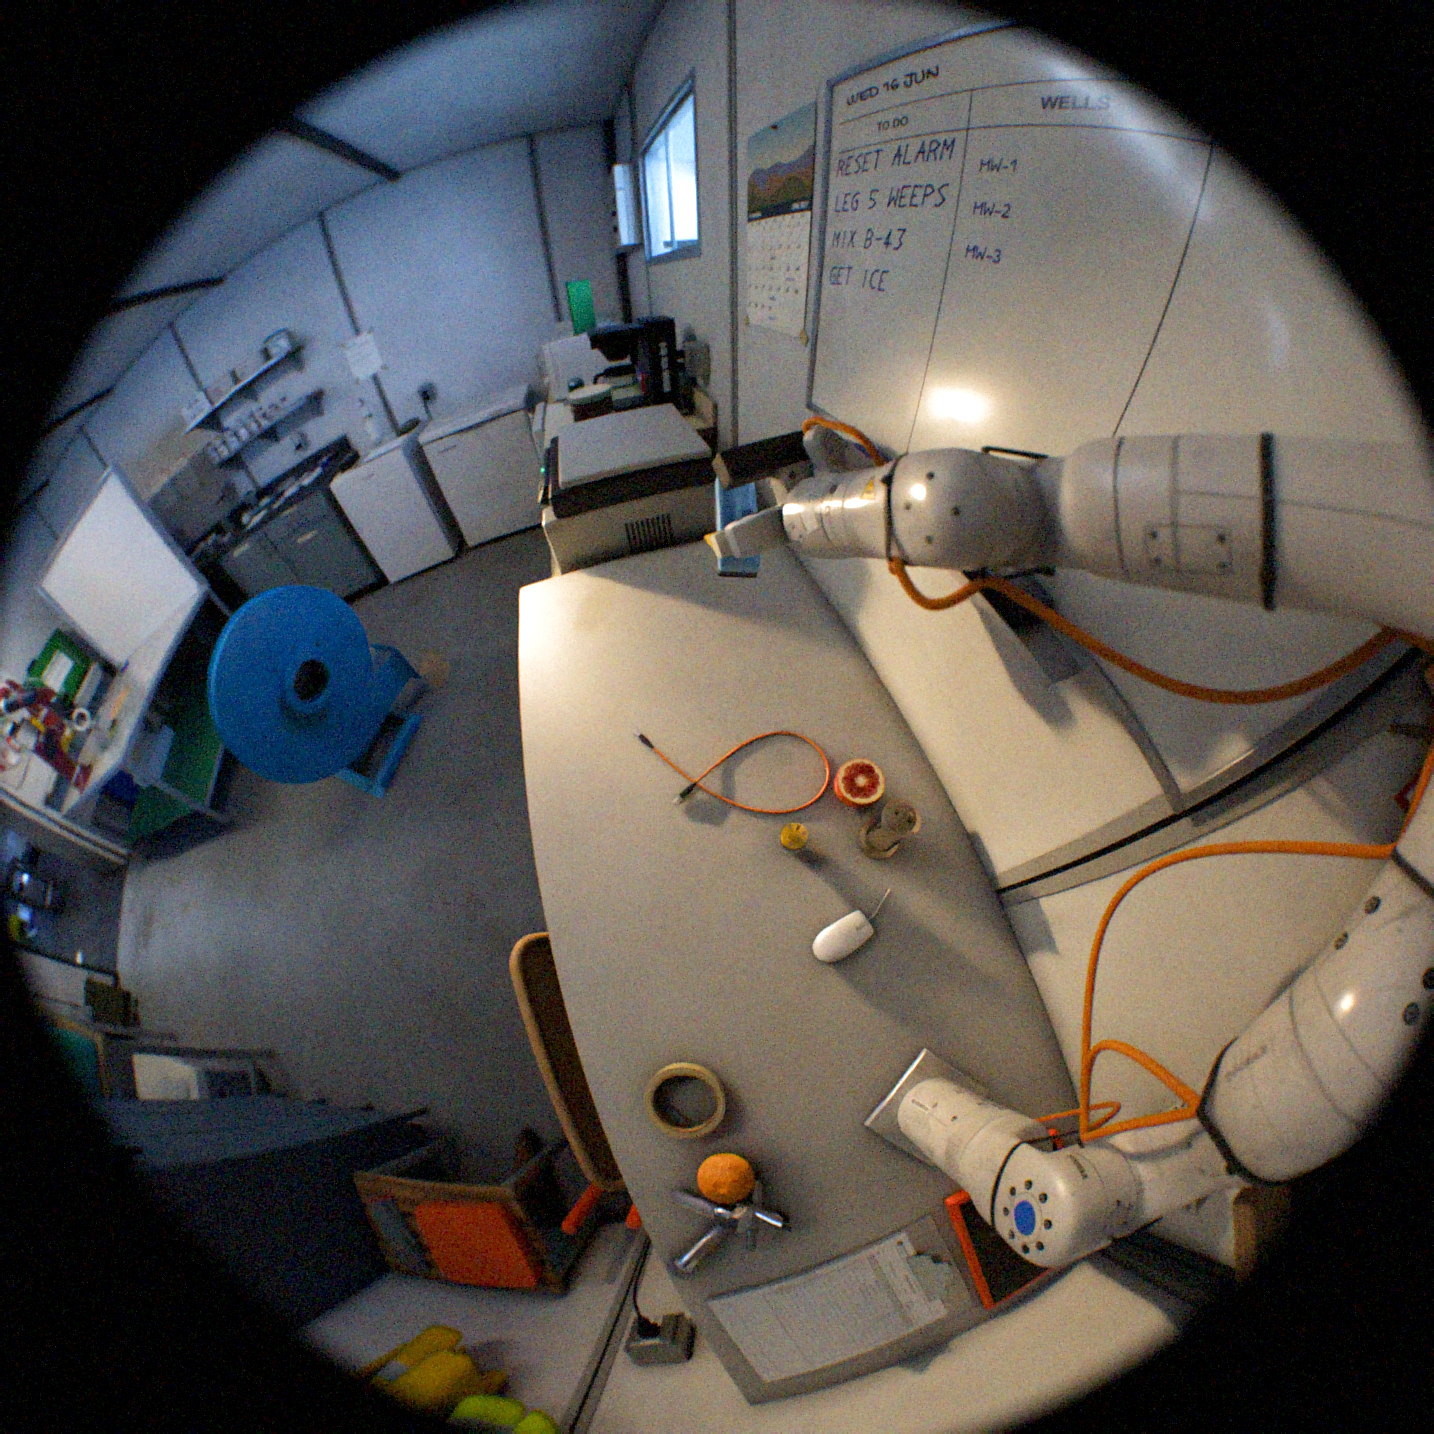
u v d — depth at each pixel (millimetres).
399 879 1242
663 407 939
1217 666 171
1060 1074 358
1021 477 169
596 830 574
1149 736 243
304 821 1326
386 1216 337
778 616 787
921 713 616
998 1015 422
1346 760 81
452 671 1756
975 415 309
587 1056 412
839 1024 437
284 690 938
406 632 1919
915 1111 328
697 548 903
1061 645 311
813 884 535
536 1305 279
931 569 492
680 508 864
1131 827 281
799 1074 405
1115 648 260
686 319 992
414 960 1092
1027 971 449
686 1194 304
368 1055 870
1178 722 213
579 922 506
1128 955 284
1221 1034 152
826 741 647
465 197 799
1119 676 263
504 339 1639
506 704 1651
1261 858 148
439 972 1082
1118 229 79
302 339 954
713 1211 275
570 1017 438
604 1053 416
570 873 541
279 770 944
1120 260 97
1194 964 201
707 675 715
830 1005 451
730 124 288
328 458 1524
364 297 995
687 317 977
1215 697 128
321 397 1309
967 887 521
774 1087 397
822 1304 201
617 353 970
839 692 695
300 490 1377
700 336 944
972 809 542
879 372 402
